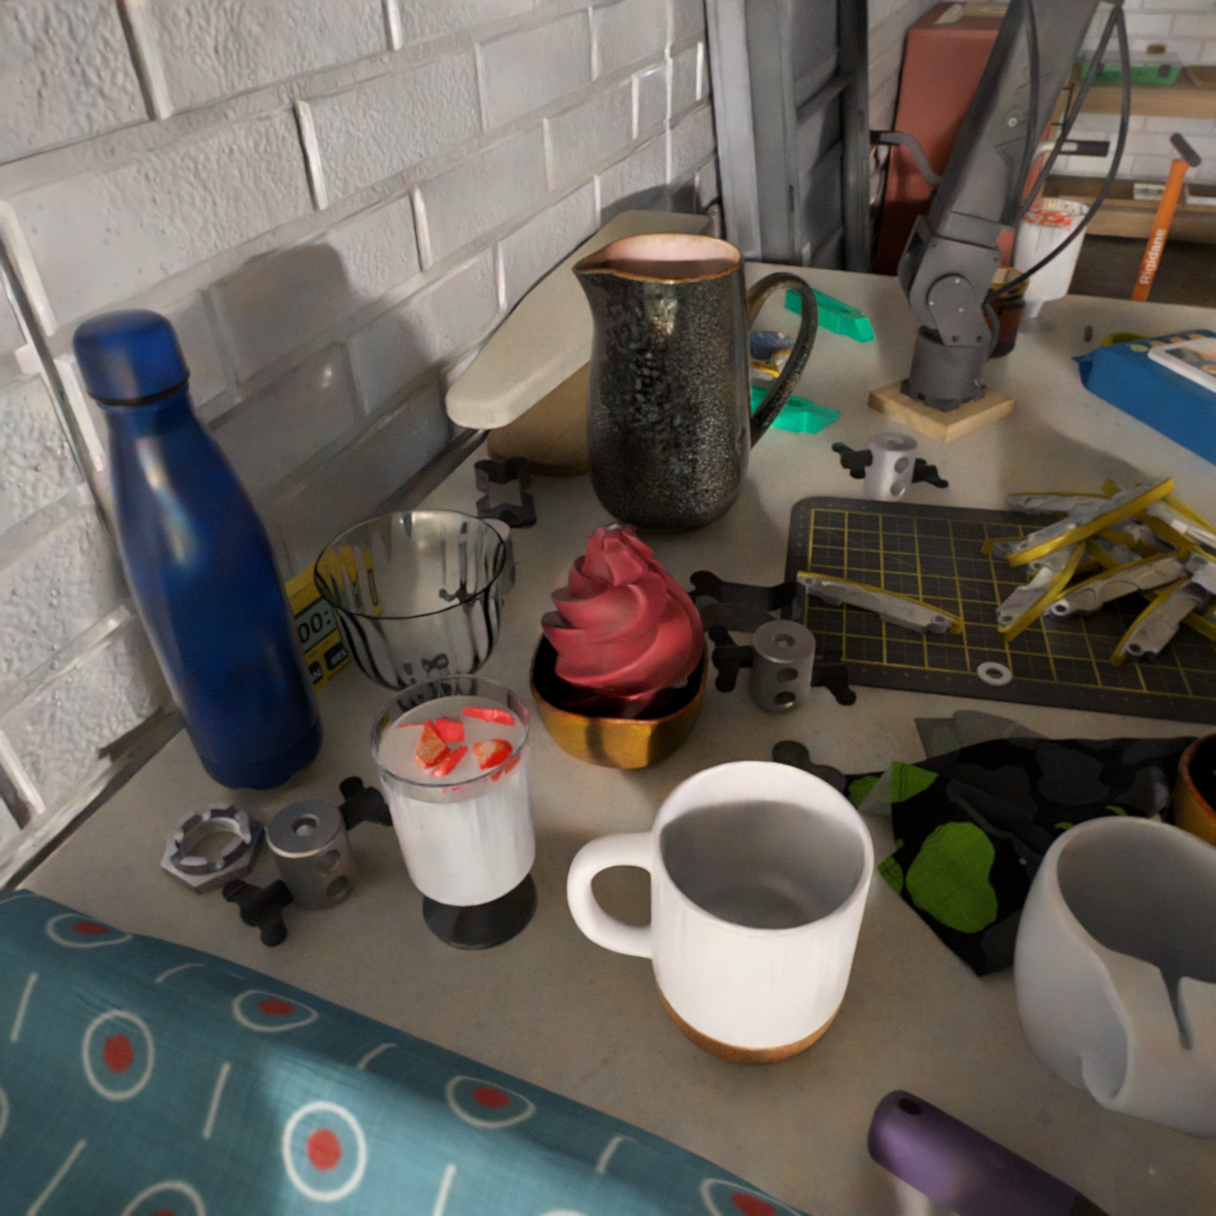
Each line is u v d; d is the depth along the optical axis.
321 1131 0.364
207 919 0.483
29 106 0.445
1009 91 0.707
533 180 0.901
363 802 0.491
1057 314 1.063
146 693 0.589
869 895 0.483
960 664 0.612
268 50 0.570
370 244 0.698
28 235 0.458
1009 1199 0.346
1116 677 0.599
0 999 0.416
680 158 1.250
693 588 0.656
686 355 0.636
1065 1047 0.383
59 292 0.479
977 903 0.470
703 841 0.430
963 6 2.867
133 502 0.431
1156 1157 0.383
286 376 0.649
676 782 0.545
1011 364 0.966
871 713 0.584
